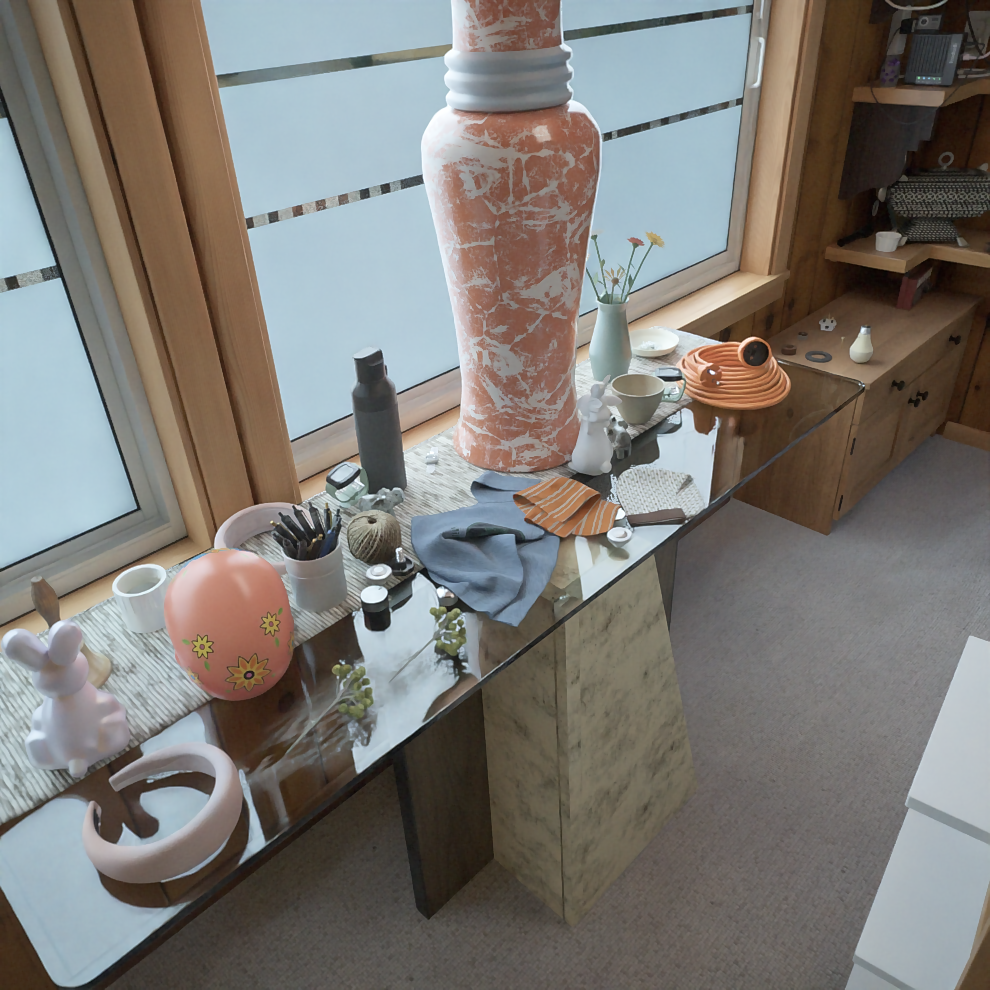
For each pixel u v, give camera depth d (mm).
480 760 1496
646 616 1336
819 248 2550
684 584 2357
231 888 1635
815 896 1574
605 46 1725
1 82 1035
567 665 1205
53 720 910
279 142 1326
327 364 1547
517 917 1563
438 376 1765
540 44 1136
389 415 1315
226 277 1172
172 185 1074
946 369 2763
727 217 2304
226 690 968
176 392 1195
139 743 970
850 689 2002
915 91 2234
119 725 937
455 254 1274
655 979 1460
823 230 2521
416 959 1506
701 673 2066
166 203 1076
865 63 2335
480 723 1451
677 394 1648
